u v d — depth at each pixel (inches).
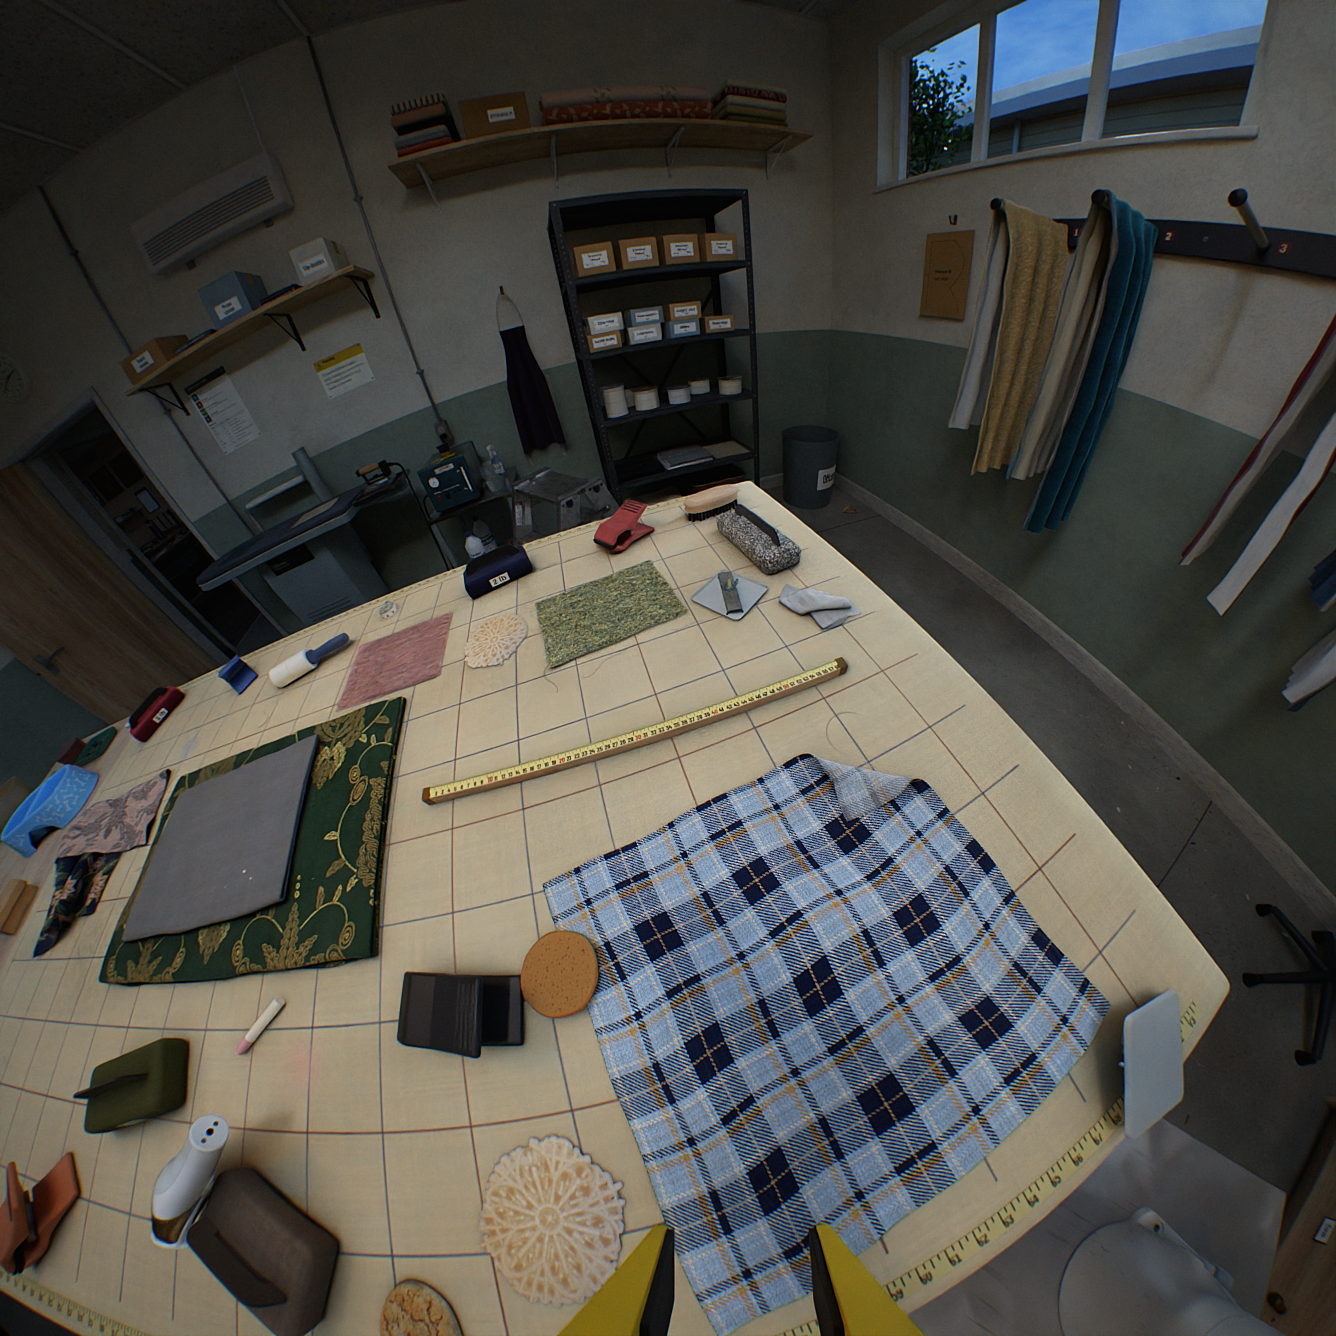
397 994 9.84
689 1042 8.98
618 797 16.05
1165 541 33.83
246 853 12.60
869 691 18.39
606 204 46.97
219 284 31.38
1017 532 58.60
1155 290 23.63
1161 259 21.27
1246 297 15.41
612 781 16.64
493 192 46.18
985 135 32.10
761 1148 6.39
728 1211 5.13
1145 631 39.34
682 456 83.56
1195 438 26.38
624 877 13.43
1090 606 47.92
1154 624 37.77
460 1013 8.12
